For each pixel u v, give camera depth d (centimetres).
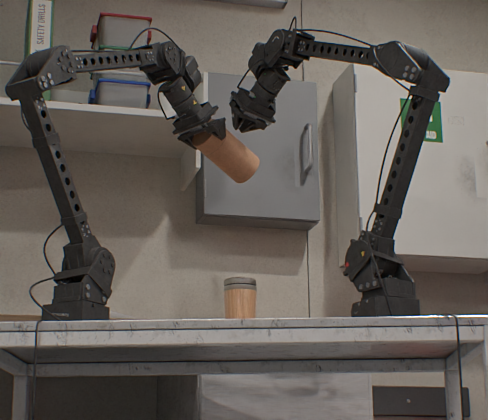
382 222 202.1
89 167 286.4
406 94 295.7
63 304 197.5
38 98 197.3
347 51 218.6
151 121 265.0
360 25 318.8
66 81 205.4
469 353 191.6
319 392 228.5
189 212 290.2
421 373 294.8
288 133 292.1
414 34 322.7
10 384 266.7
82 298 196.4
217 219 284.8
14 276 273.9
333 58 222.2
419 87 196.3
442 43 324.3
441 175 291.9
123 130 271.1
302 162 290.9
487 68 326.0
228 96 290.5
